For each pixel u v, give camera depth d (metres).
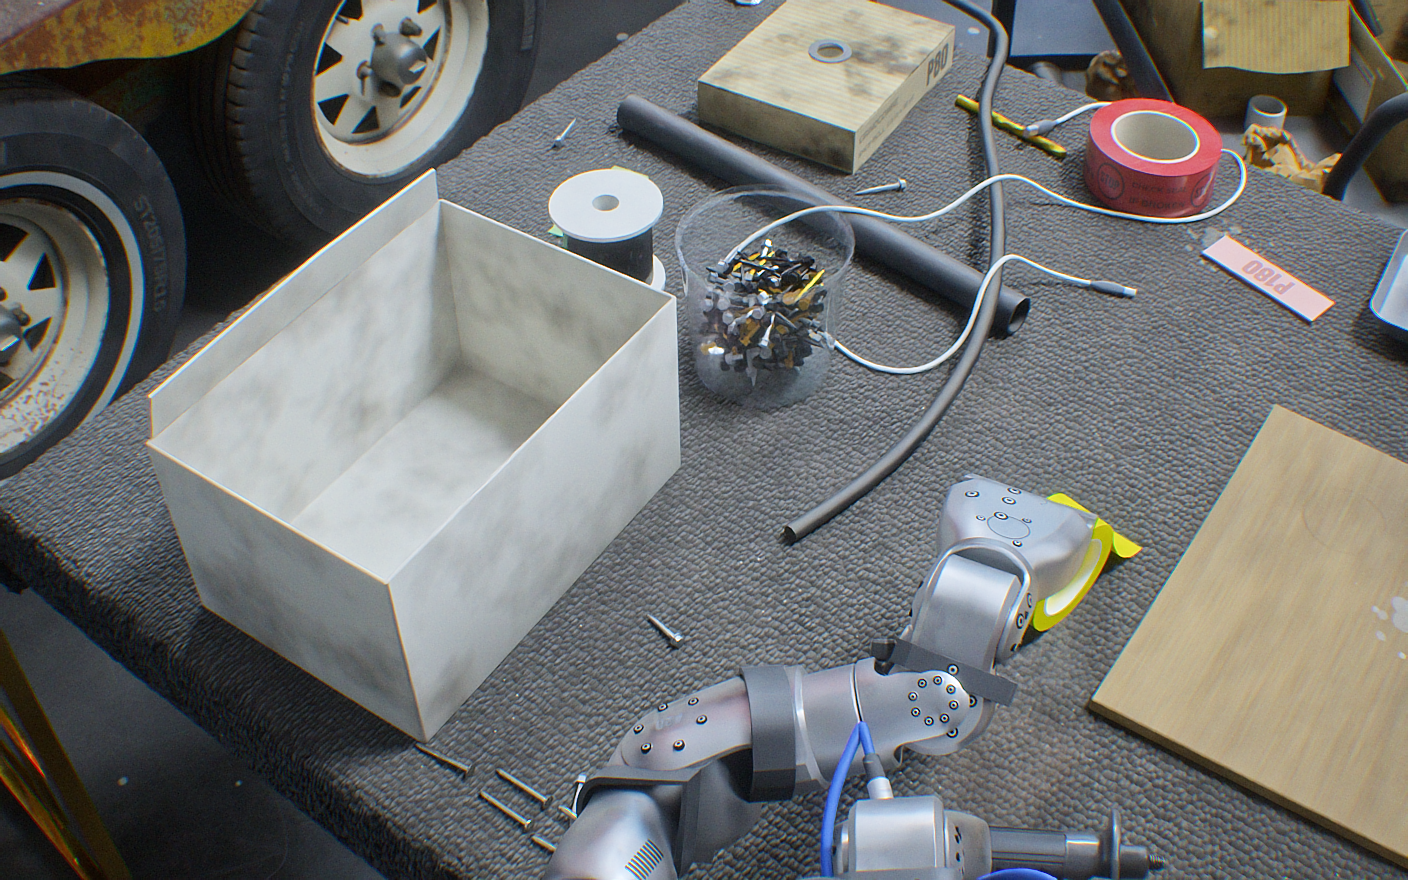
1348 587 1.120
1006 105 1.568
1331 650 1.080
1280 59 1.876
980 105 1.529
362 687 1.052
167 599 1.140
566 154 1.513
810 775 0.840
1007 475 1.220
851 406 1.272
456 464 1.228
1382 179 1.857
